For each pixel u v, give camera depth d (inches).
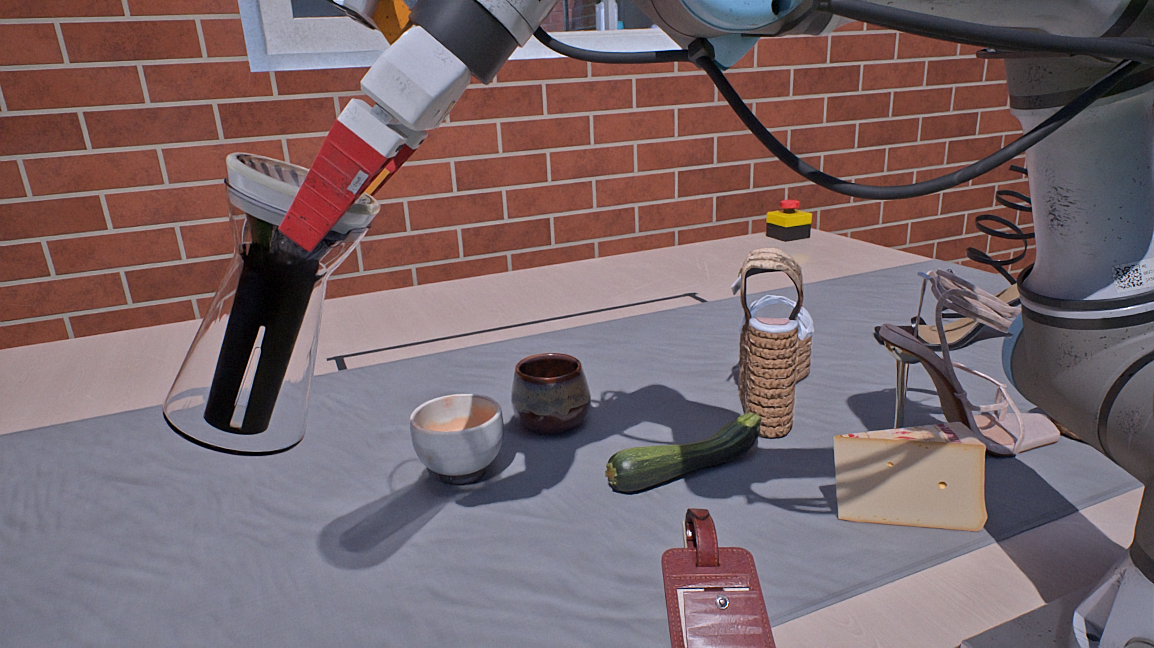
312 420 34.29
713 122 72.78
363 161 14.48
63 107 52.73
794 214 62.72
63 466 31.27
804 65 74.80
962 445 23.12
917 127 82.66
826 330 42.07
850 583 21.97
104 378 40.71
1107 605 17.49
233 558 24.62
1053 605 19.94
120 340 46.74
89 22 51.87
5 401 38.35
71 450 32.63
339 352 42.74
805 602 21.30
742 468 28.41
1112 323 17.49
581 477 28.37
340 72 58.85
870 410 32.45
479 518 26.11
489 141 64.96
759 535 24.39
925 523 24.27
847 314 44.45
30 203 53.65
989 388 33.94
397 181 62.99
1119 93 15.86
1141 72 15.77
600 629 20.69
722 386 35.59
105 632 21.57
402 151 18.97
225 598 22.73
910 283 49.68
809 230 63.17
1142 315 17.25
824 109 77.27
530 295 51.57
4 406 37.74
